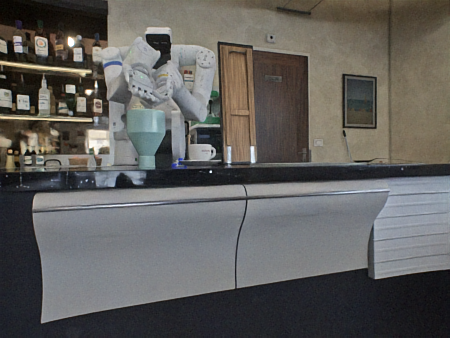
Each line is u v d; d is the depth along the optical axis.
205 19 3.023
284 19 3.326
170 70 1.103
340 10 3.578
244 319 0.738
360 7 3.676
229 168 0.658
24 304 0.586
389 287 0.893
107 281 0.622
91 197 0.550
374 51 3.749
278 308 0.770
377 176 0.797
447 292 0.965
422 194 0.903
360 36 3.677
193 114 1.396
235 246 0.706
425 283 0.938
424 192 0.906
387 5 3.813
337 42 3.564
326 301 0.819
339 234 0.805
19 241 0.582
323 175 0.741
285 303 0.776
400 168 0.824
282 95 3.255
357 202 0.756
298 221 0.731
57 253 0.571
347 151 3.611
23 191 0.530
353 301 0.849
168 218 0.601
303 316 0.794
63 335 0.607
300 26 3.394
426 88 3.379
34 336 0.592
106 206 0.550
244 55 2.417
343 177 0.761
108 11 2.720
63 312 0.596
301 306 0.792
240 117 2.357
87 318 0.621
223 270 0.708
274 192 0.672
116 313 0.639
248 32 3.181
